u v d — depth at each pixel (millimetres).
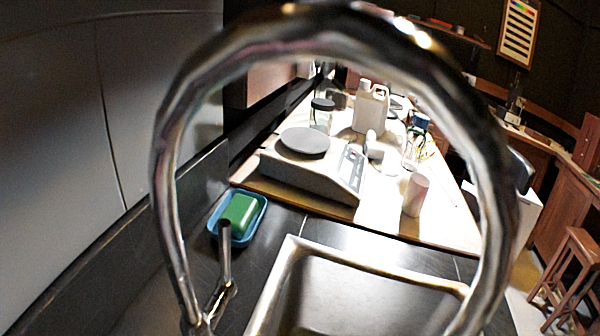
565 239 860
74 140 171
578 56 1277
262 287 323
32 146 125
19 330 98
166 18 260
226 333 259
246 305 296
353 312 394
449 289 325
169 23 267
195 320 183
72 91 160
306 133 599
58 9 123
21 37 96
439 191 582
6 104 94
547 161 1368
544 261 1265
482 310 82
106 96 201
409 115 924
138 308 256
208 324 196
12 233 107
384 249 403
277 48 73
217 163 443
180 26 288
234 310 287
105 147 211
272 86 549
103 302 209
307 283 401
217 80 87
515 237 66
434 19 1758
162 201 127
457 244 417
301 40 70
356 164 567
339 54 70
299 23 68
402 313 362
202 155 397
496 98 1913
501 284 73
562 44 1356
